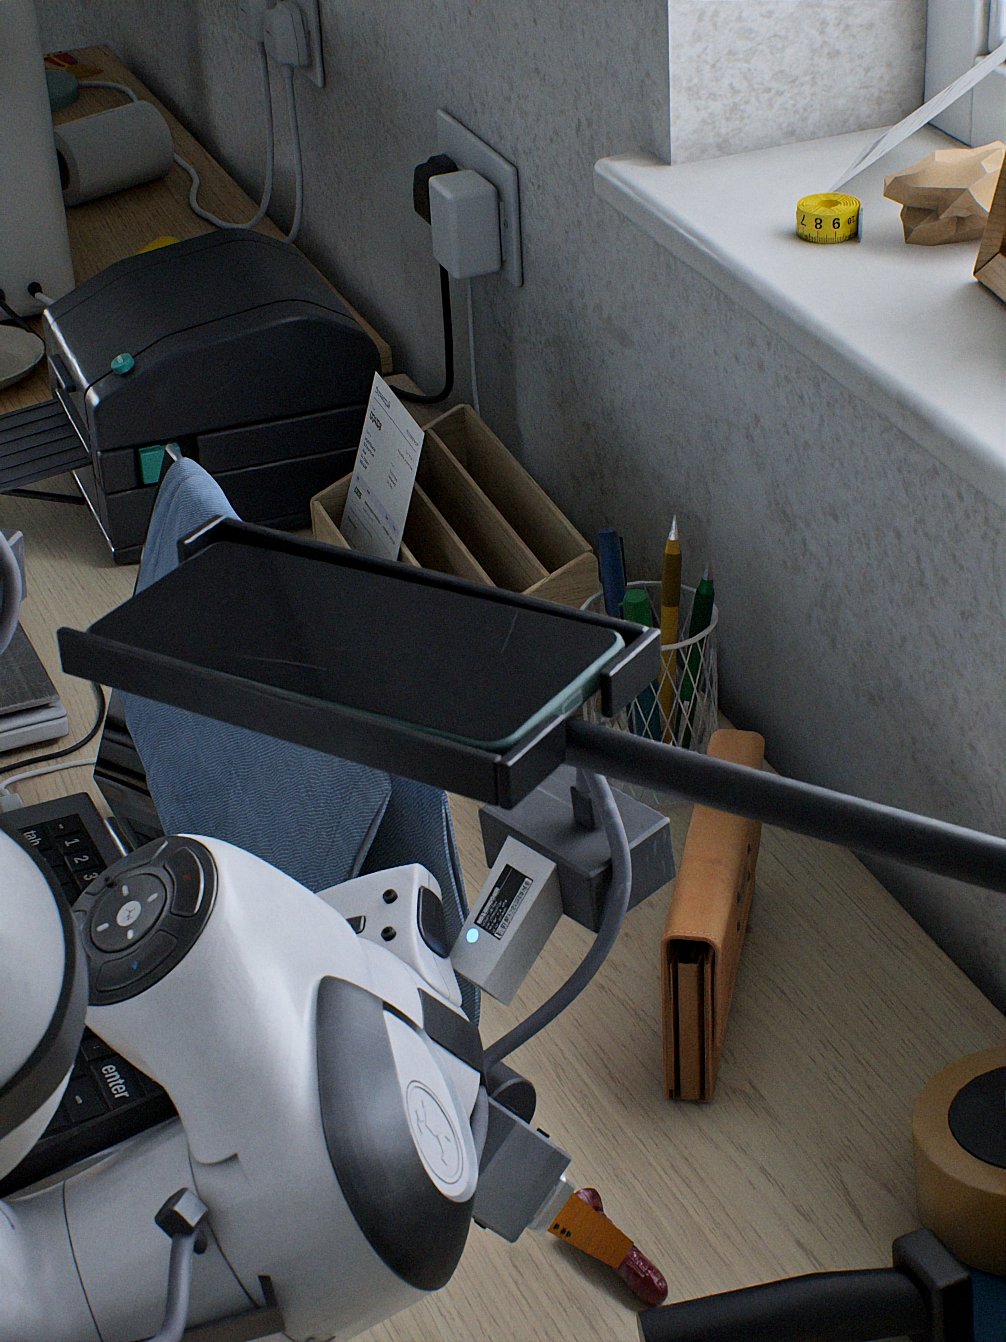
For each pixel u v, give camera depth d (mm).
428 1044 933
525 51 1702
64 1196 903
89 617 1738
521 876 1040
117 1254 876
